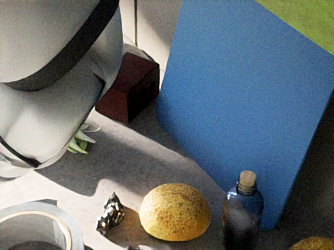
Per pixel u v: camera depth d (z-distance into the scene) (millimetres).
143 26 922
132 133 817
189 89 764
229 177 734
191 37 743
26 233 677
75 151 783
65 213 659
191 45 746
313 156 700
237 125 707
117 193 741
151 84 856
